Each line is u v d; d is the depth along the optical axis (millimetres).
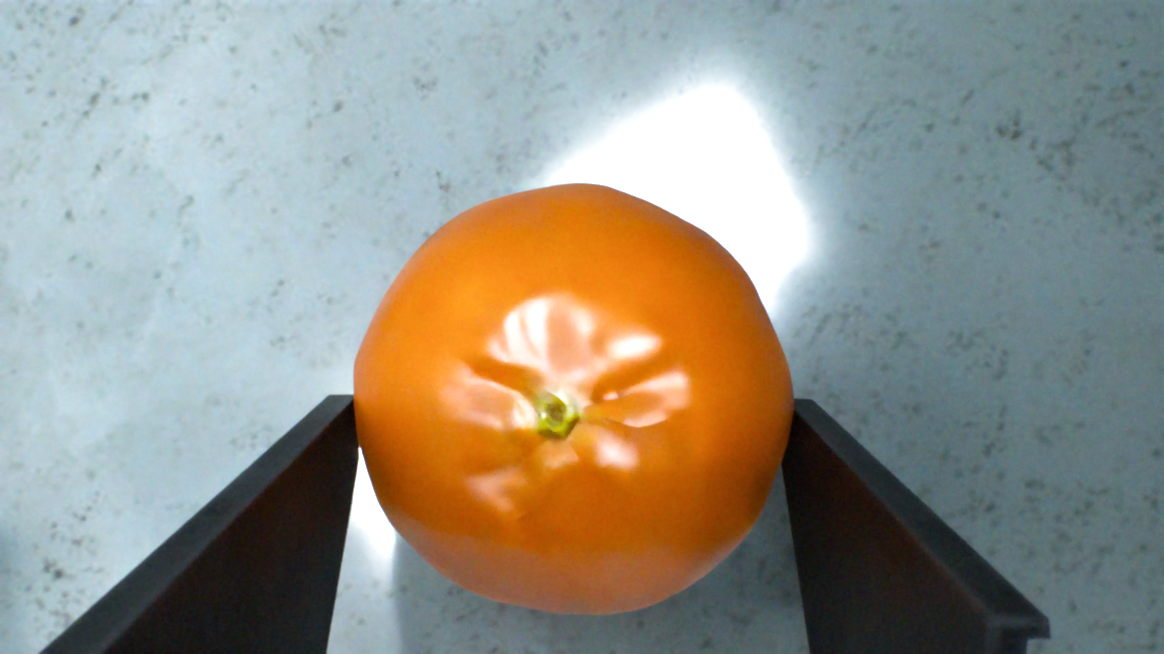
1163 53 161
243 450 169
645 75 165
